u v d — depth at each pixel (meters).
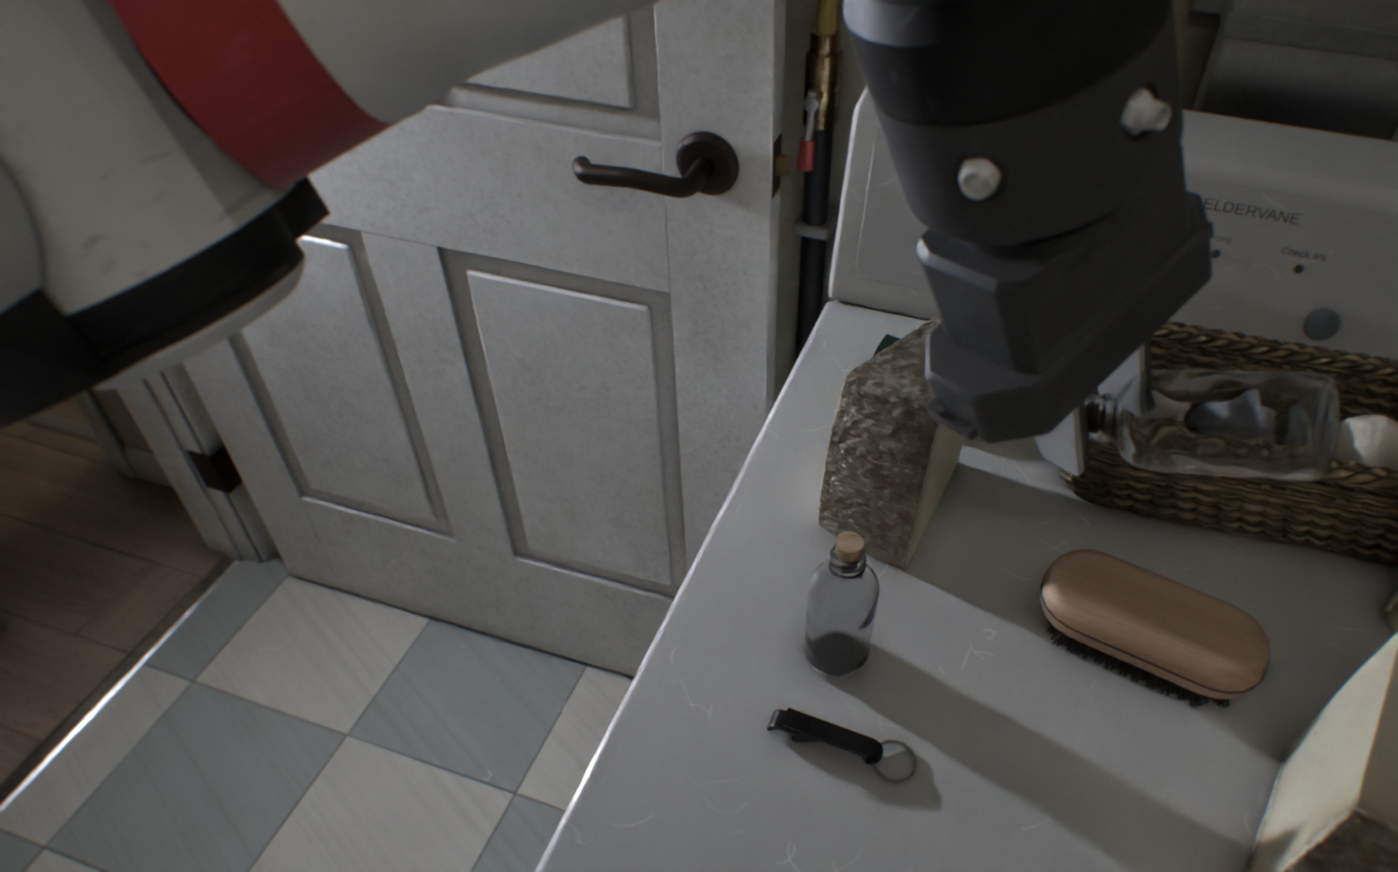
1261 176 0.706
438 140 1.017
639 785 0.522
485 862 1.418
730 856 0.495
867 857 0.496
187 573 1.795
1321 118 0.777
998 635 0.597
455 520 1.489
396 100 0.267
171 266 0.260
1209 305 0.754
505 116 0.979
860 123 0.775
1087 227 0.296
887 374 0.580
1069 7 0.235
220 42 0.240
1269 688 0.572
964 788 0.524
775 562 0.636
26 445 2.034
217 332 0.272
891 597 0.617
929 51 0.249
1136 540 0.655
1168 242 0.332
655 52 0.884
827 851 0.498
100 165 0.245
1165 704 0.563
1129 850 0.500
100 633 1.696
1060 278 0.307
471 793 1.495
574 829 0.504
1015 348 0.321
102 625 1.708
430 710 1.598
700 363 1.112
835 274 0.838
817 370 0.780
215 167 0.269
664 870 0.489
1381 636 0.600
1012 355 0.324
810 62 0.905
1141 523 0.666
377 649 1.682
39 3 0.232
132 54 0.250
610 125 0.950
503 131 0.984
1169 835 0.506
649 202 0.986
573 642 1.623
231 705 1.597
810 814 0.512
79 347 0.254
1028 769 0.532
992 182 0.271
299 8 0.240
